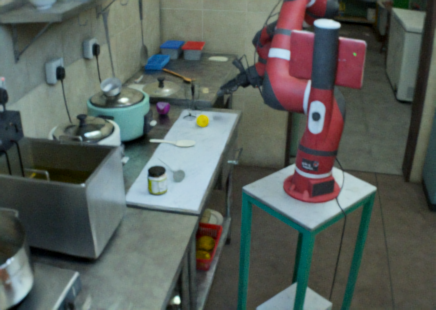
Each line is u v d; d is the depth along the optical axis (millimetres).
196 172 1936
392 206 3210
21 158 1552
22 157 1558
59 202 1351
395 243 2845
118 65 2672
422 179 3447
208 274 2323
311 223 1575
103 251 1490
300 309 1737
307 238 1581
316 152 1637
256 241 2883
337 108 1625
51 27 1888
